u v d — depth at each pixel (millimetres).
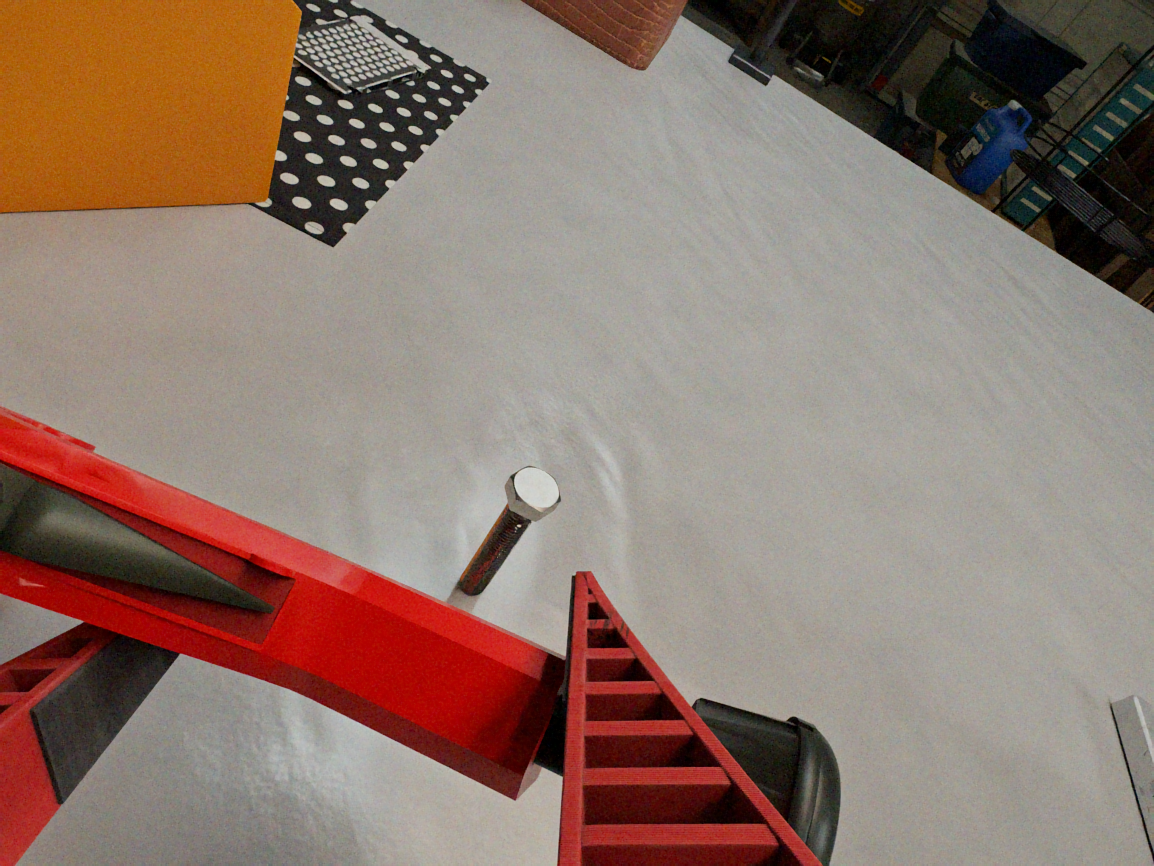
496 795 266
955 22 4241
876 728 360
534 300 463
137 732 233
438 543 322
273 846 229
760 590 386
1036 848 356
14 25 284
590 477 386
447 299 428
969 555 488
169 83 333
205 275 362
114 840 214
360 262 416
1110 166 2862
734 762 119
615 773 118
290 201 422
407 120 534
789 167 817
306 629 166
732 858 105
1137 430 754
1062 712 427
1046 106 3151
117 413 297
